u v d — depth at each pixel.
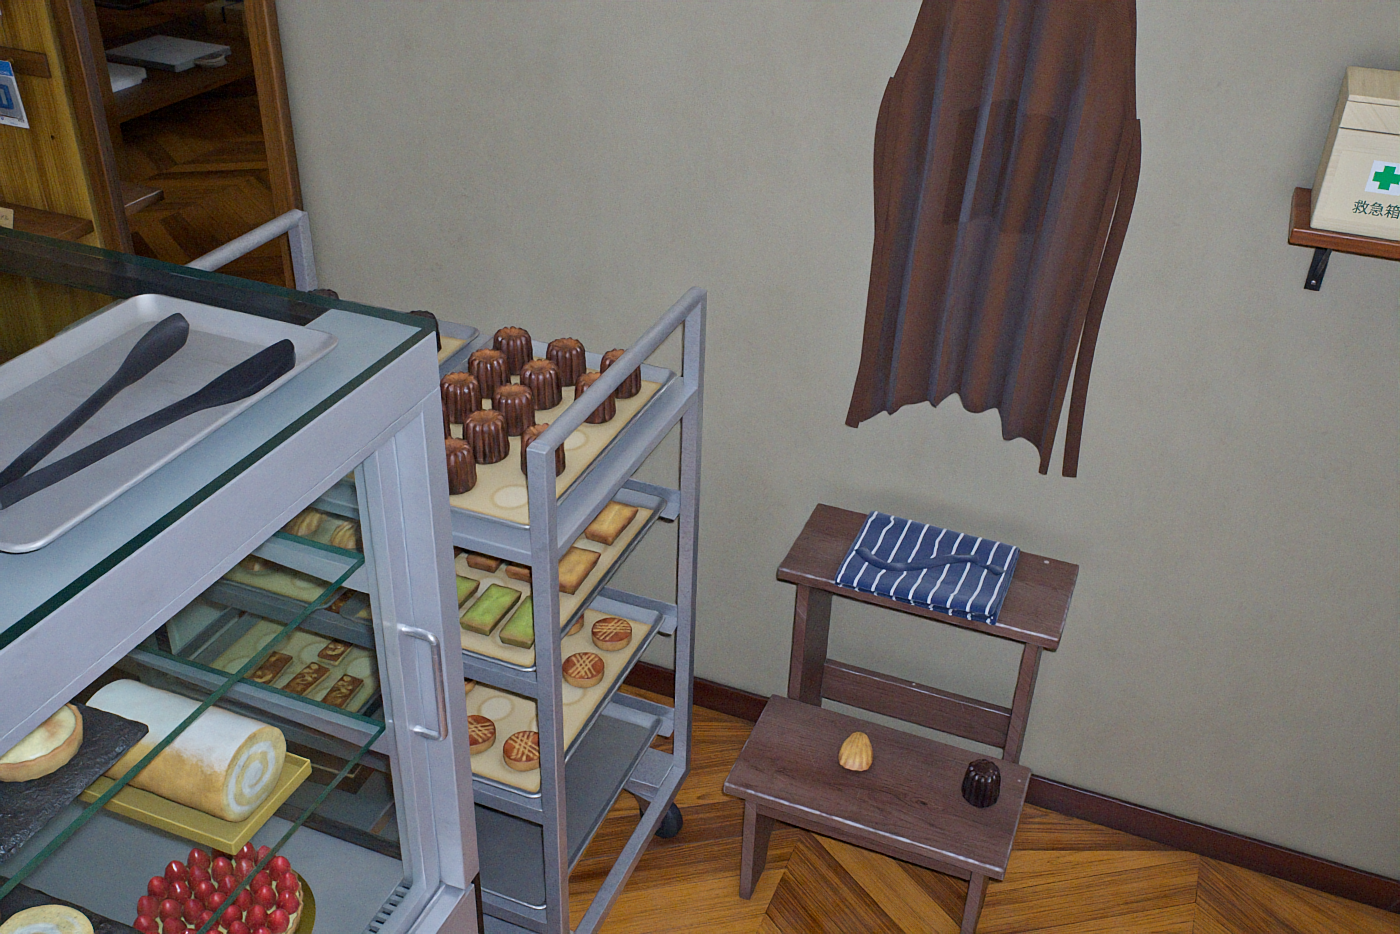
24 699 0.745
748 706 2.340
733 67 1.794
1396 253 1.457
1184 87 1.596
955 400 1.910
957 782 1.898
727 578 2.229
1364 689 1.890
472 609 1.598
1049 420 1.816
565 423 1.365
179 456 0.897
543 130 1.949
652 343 1.537
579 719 1.759
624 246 1.992
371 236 2.161
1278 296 1.673
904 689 2.119
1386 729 1.907
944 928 1.988
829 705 2.280
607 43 1.846
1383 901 2.040
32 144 2.317
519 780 1.662
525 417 1.585
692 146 1.872
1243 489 1.813
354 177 2.117
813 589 1.954
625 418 1.639
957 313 1.760
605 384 1.440
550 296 2.087
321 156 2.122
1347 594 1.830
